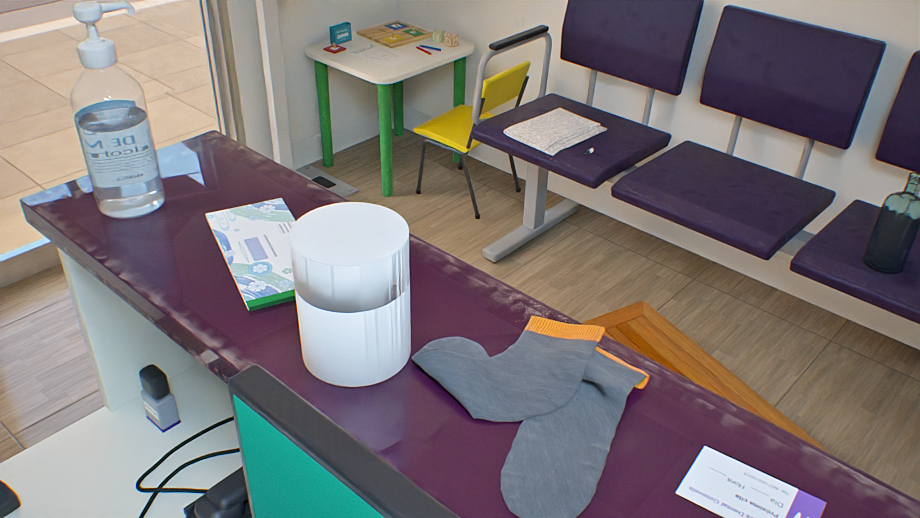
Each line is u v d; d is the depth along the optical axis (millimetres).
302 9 2988
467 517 565
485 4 3012
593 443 620
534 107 2707
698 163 2401
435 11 3196
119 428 1060
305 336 663
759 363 2346
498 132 2541
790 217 2149
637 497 583
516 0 2908
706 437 632
